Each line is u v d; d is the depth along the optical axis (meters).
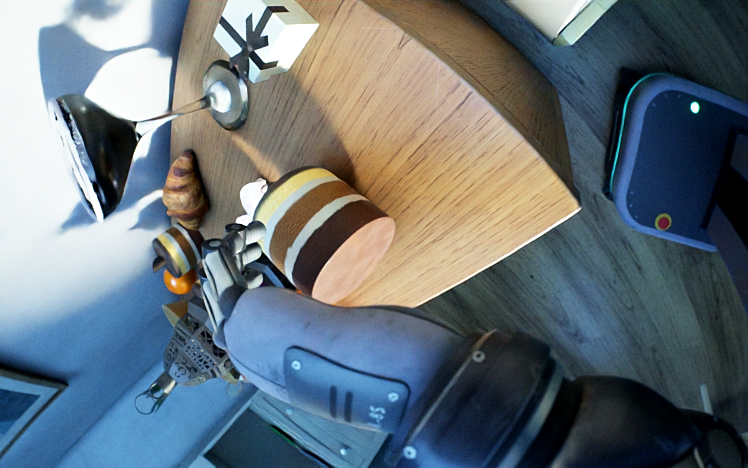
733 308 0.609
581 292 1.017
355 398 0.084
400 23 0.173
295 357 0.088
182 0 0.235
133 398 1.212
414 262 0.273
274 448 1.439
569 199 0.171
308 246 0.192
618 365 1.068
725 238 0.358
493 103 0.171
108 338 0.677
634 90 0.474
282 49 0.186
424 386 0.080
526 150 0.171
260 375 0.099
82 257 0.394
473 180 0.202
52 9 0.116
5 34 0.088
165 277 0.563
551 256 1.018
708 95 0.329
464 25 0.331
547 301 1.126
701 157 0.402
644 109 0.446
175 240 0.465
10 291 0.251
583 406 0.055
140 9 0.202
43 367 0.416
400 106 0.198
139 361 1.088
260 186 0.304
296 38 0.188
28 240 0.254
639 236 0.782
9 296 0.252
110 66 0.226
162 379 0.278
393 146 0.219
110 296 0.562
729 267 0.331
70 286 0.401
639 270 0.833
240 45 0.187
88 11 0.152
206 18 0.231
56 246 0.318
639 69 0.543
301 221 0.198
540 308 1.163
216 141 0.328
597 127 0.708
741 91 0.347
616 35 0.531
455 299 1.394
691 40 0.392
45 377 0.435
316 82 0.220
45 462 0.613
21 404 0.353
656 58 0.494
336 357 0.085
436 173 0.214
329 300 0.230
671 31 0.420
